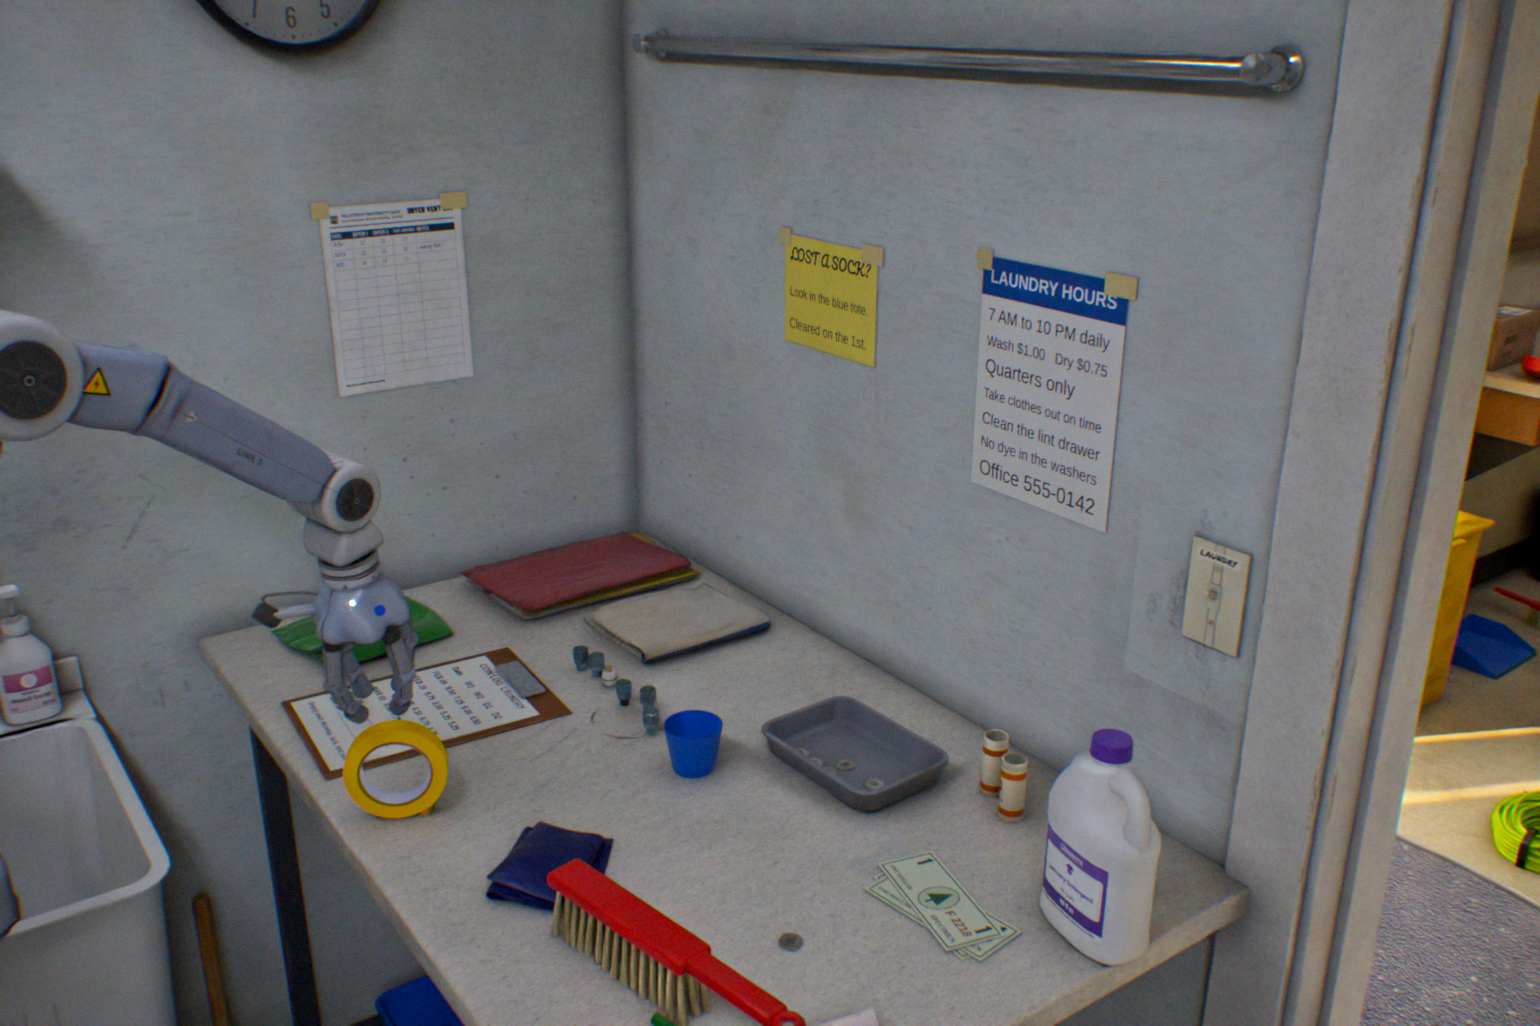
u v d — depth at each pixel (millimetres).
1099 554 1528
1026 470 1593
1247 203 1282
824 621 2003
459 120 2018
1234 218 1297
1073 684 1603
